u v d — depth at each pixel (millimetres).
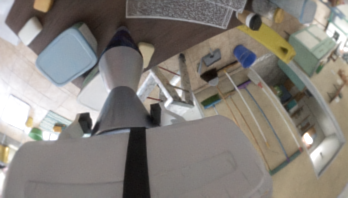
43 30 230
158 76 826
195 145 82
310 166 789
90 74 404
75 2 226
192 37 449
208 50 1476
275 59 2000
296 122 2569
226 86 1842
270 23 1280
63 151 63
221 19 408
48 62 241
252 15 320
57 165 53
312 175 716
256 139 1325
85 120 105
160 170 65
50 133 1756
